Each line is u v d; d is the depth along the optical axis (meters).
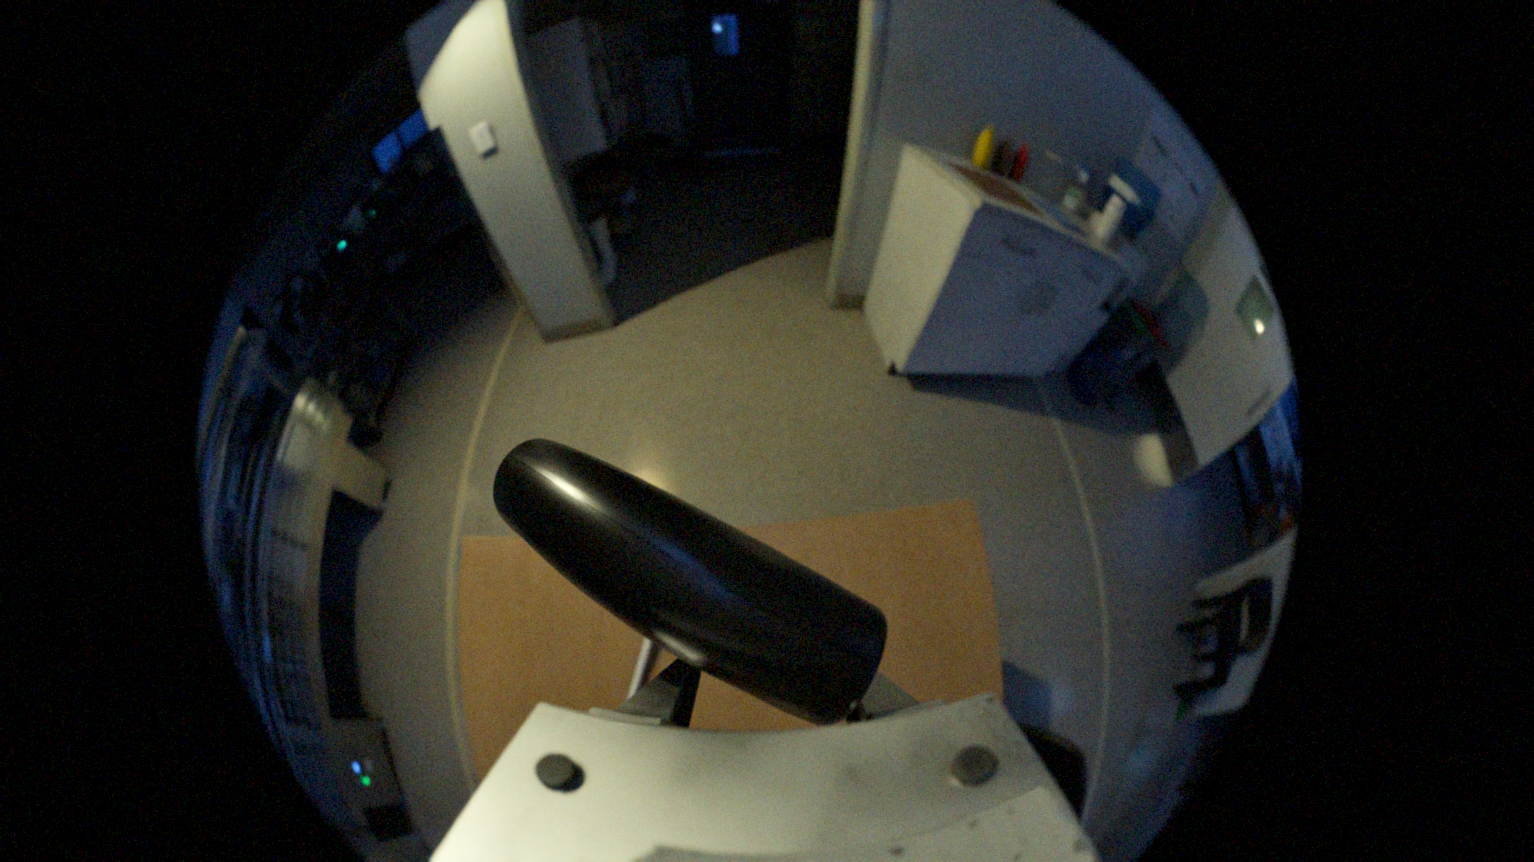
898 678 0.348
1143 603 0.877
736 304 1.625
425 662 0.911
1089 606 0.946
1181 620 0.733
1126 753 0.498
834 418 1.343
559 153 1.171
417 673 0.880
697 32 1.364
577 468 0.074
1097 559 1.025
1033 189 0.750
